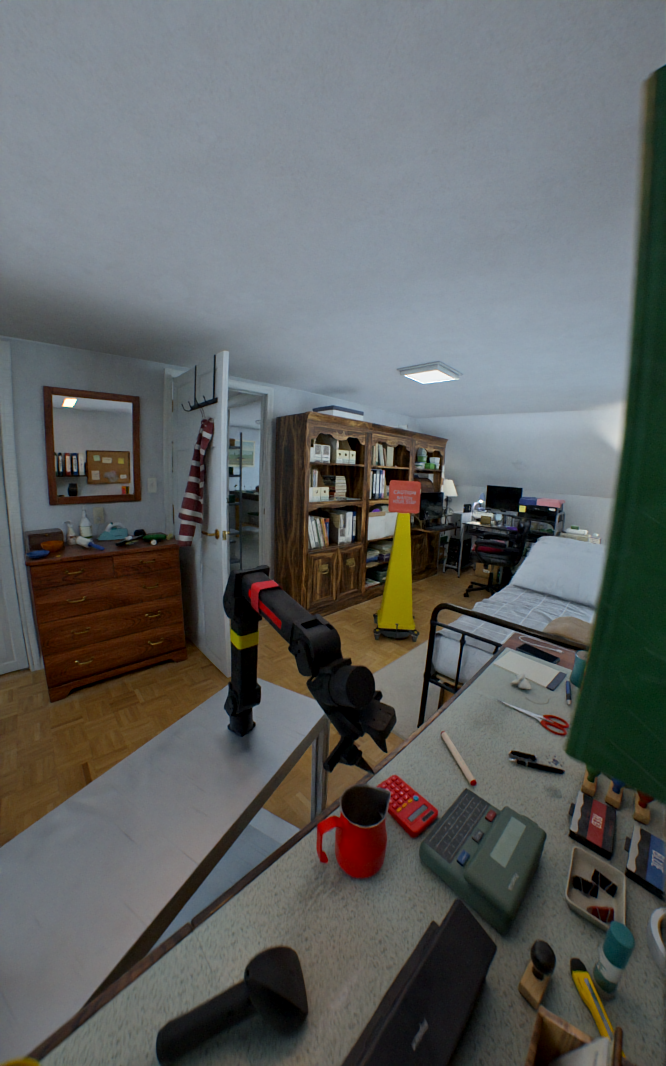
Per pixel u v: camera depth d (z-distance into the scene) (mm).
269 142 679
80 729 1625
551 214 836
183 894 487
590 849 495
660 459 118
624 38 439
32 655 2052
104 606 1952
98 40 473
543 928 397
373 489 3664
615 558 132
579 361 1946
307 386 3174
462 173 738
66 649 1825
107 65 511
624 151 626
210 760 737
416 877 467
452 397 3298
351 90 563
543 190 760
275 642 2731
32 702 1776
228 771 711
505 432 4141
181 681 2124
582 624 1425
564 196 769
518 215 856
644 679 126
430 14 439
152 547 2106
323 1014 323
